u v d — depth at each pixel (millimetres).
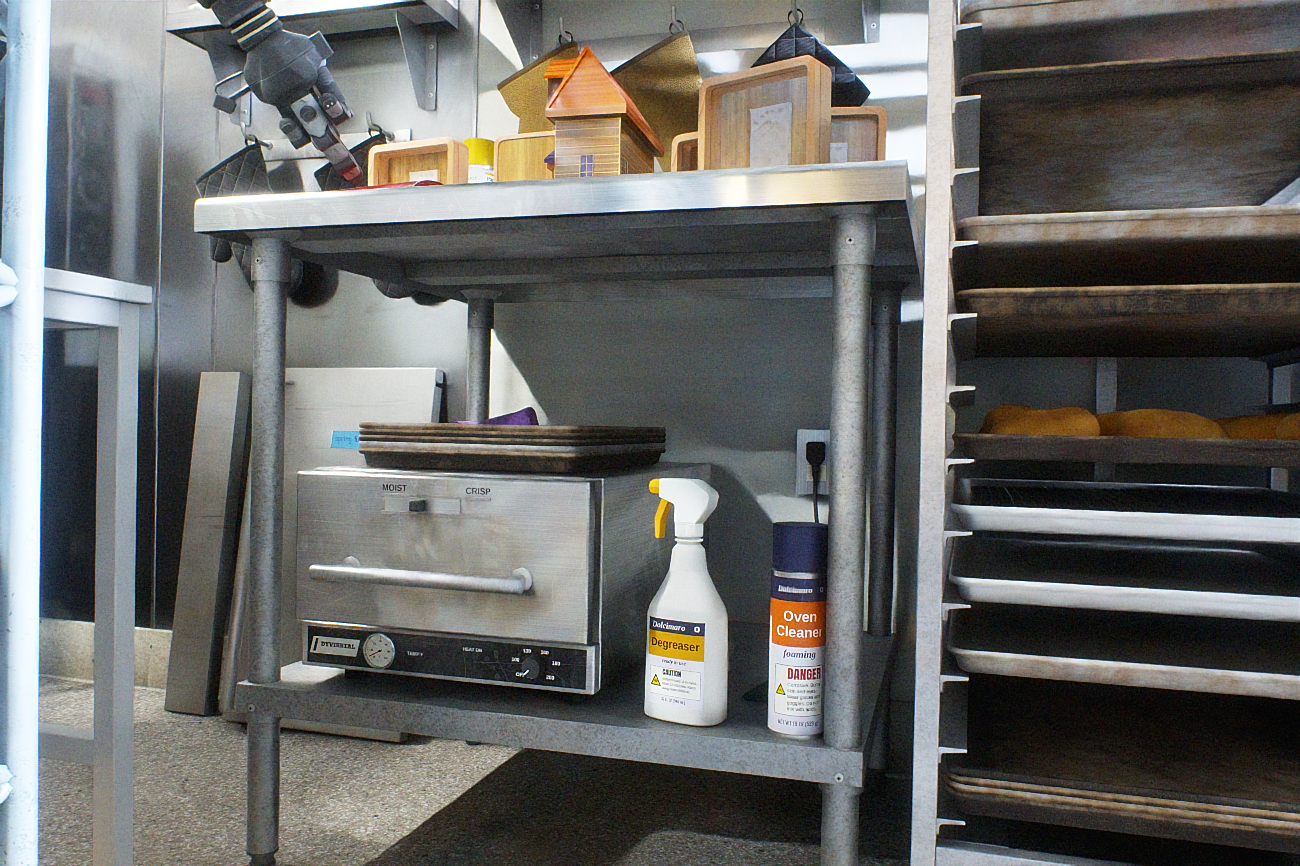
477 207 1158
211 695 2072
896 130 1795
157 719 2029
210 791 1645
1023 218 1033
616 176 1113
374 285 2097
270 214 1238
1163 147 1212
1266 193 1428
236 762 1788
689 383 1904
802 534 1122
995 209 1576
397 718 1244
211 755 1821
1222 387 1645
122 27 2287
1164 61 992
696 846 1473
